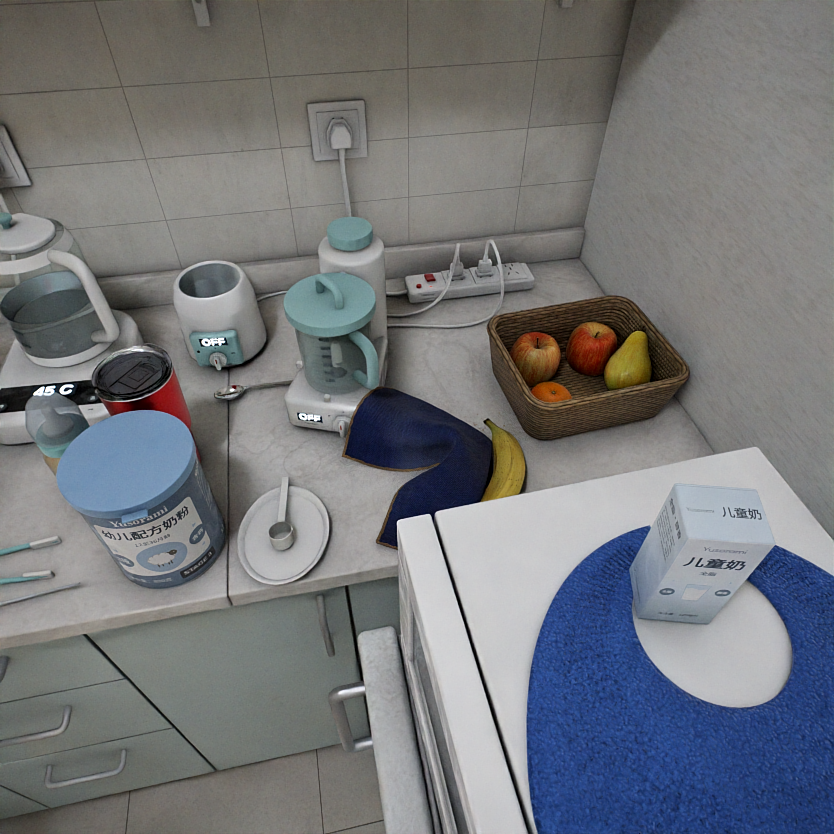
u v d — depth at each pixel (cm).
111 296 103.4
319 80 87.4
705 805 33.8
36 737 84.2
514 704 37.6
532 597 42.4
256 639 83.9
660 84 85.5
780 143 66.1
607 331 91.6
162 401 69.9
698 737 36.1
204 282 95.9
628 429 87.7
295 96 88.3
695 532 33.5
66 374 87.5
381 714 61.3
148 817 126.7
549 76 93.6
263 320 104.2
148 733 101.1
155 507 60.1
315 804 128.5
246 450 84.6
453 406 90.6
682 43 79.6
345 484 80.7
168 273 103.1
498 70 91.4
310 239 105.3
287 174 96.3
